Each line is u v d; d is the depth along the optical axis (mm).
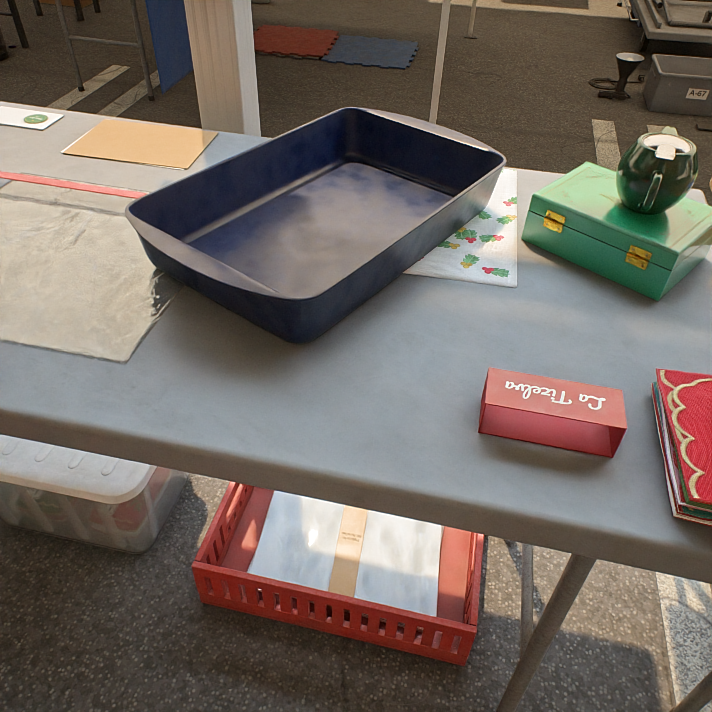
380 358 612
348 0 4559
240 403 562
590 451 532
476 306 679
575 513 487
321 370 597
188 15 979
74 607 1189
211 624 1171
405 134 869
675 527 481
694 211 719
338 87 3269
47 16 3999
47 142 946
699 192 888
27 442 1165
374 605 1061
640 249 679
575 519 483
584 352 628
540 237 763
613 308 683
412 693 1093
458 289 701
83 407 553
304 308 573
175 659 1124
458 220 760
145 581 1230
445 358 615
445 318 662
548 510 488
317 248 748
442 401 572
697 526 482
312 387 580
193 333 632
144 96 3089
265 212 807
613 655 1153
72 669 1108
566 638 1172
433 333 643
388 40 3854
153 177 876
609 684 1116
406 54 3666
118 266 714
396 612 1053
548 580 1256
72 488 1089
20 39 3508
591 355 625
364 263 607
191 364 598
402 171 896
